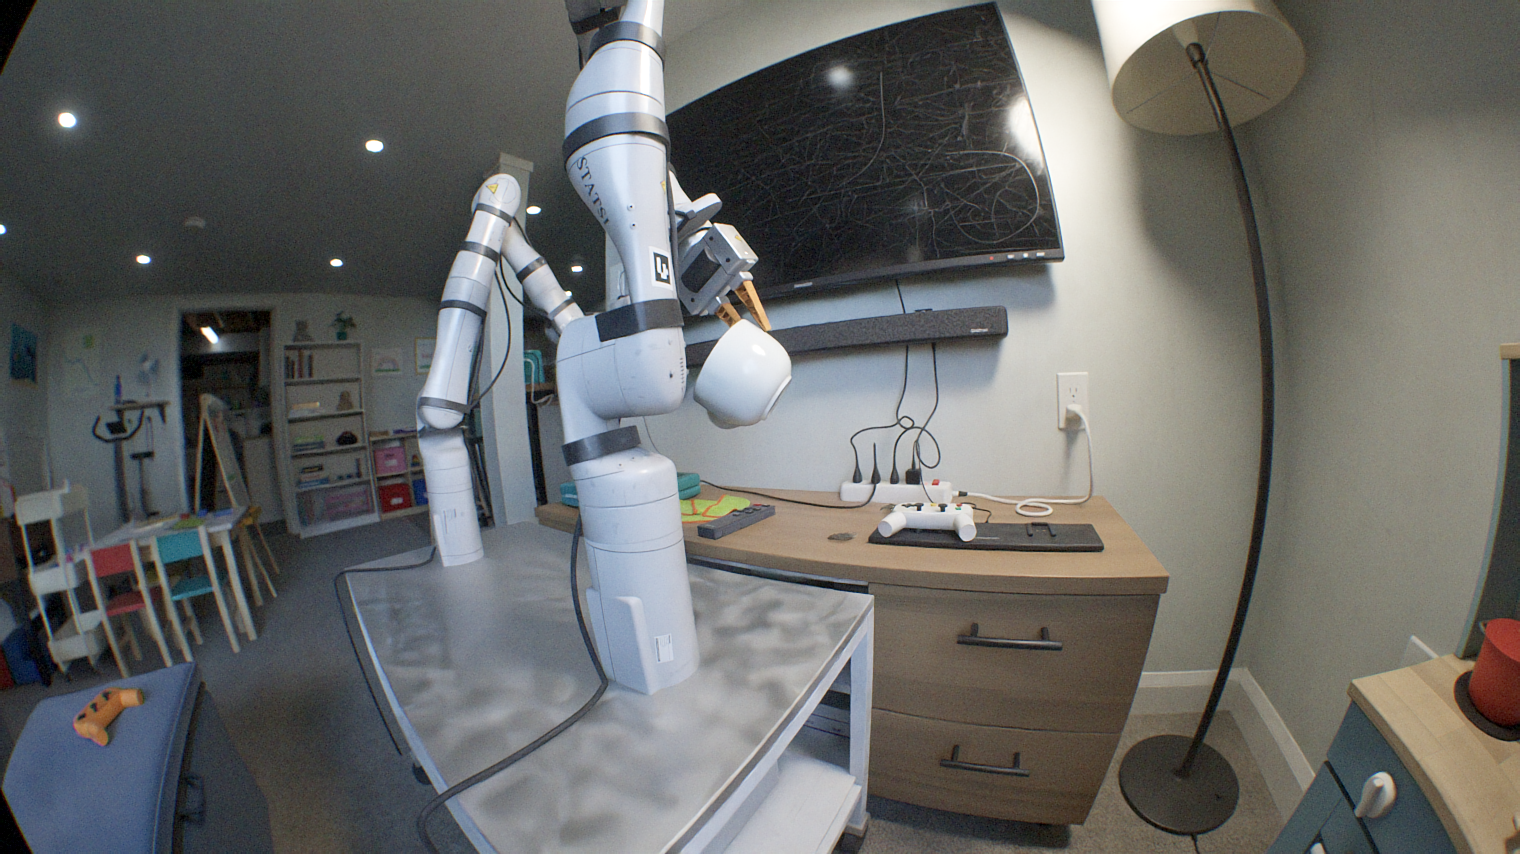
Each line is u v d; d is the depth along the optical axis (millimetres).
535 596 519
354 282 2434
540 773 219
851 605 484
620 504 322
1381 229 175
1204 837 303
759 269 971
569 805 196
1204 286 566
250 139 657
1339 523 321
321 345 2313
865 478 988
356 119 943
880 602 560
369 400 2897
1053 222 651
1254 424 533
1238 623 406
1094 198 661
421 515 3000
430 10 665
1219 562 585
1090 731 417
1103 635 409
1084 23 568
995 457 837
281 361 1947
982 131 685
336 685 768
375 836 379
